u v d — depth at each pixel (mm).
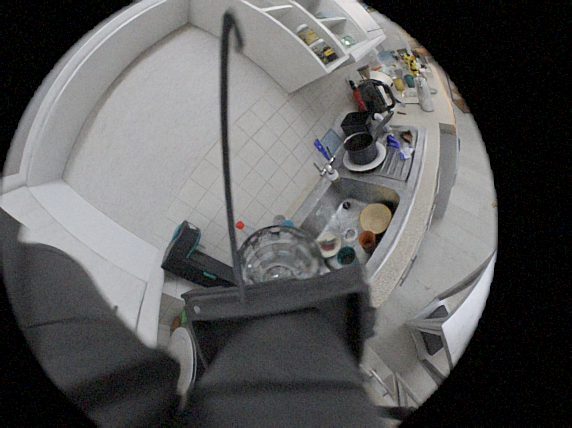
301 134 654
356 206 617
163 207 589
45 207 184
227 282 653
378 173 444
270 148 638
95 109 283
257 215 750
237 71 440
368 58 481
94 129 325
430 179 232
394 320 570
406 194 312
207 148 560
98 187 435
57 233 205
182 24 201
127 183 490
